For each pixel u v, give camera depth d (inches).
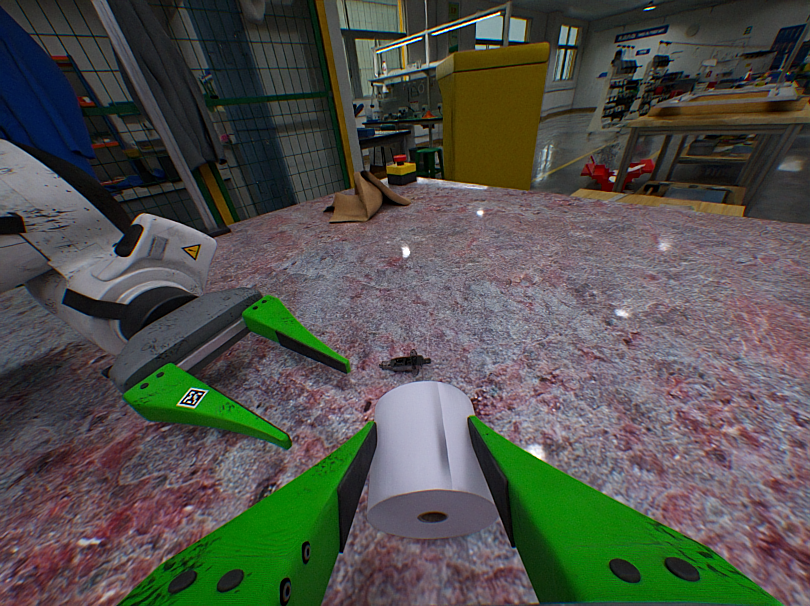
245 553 2.39
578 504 2.73
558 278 14.61
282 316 9.50
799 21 318.18
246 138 87.36
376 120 177.11
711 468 7.02
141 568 6.47
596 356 10.23
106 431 9.59
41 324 15.74
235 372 11.28
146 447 8.95
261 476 7.89
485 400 9.18
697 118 53.29
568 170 154.16
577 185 129.74
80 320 8.90
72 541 7.04
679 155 117.27
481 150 104.26
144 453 8.79
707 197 75.73
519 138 103.64
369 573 6.03
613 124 275.18
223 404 6.98
